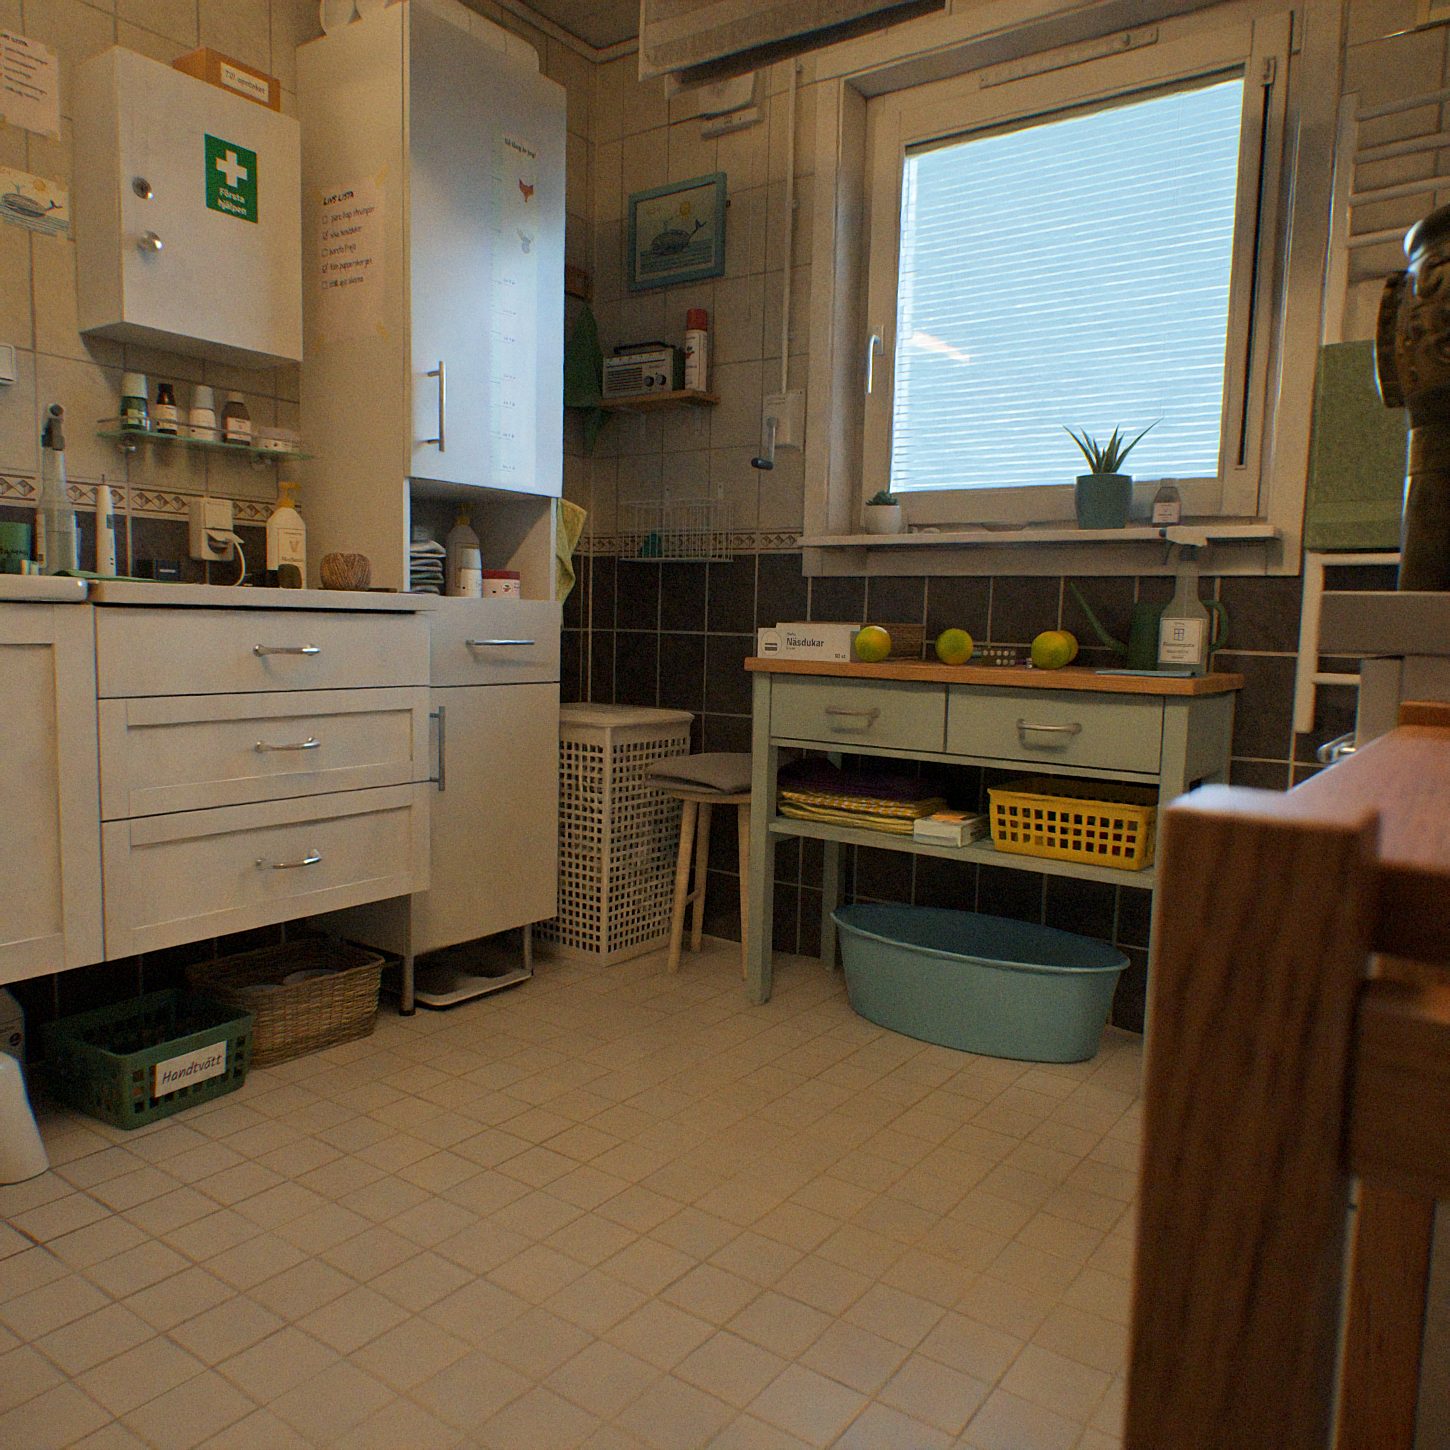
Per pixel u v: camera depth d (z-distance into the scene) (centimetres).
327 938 236.7
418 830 214.3
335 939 247.8
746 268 277.2
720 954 283.4
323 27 226.6
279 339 214.7
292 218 214.9
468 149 223.6
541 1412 119.1
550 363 246.1
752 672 284.0
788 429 267.4
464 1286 141.1
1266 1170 18.5
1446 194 194.5
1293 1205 18.3
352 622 198.8
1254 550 214.6
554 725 255.9
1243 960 18.5
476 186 225.9
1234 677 211.4
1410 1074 17.6
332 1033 215.8
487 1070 207.8
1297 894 18.0
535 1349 129.3
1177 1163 19.3
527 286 238.9
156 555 215.1
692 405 284.3
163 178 194.9
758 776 241.6
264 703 186.3
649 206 291.8
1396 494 192.1
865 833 233.3
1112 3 223.8
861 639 223.1
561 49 288.8
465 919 238.8
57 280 197.3
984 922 249.2
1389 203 199.3
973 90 252.1
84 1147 174.5
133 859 171.5
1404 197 198.0
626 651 307.4
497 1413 118.9
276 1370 124.6
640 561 293.8
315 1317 134.1
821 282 264.1
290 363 221.0
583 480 307.7
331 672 196.1
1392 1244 52.3
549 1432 116.2
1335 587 208.1
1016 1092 204.0
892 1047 224.1
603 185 301.3
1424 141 187.4
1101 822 228.4
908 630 246.5
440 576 241.2
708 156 281.4
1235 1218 18.9
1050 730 200.2
